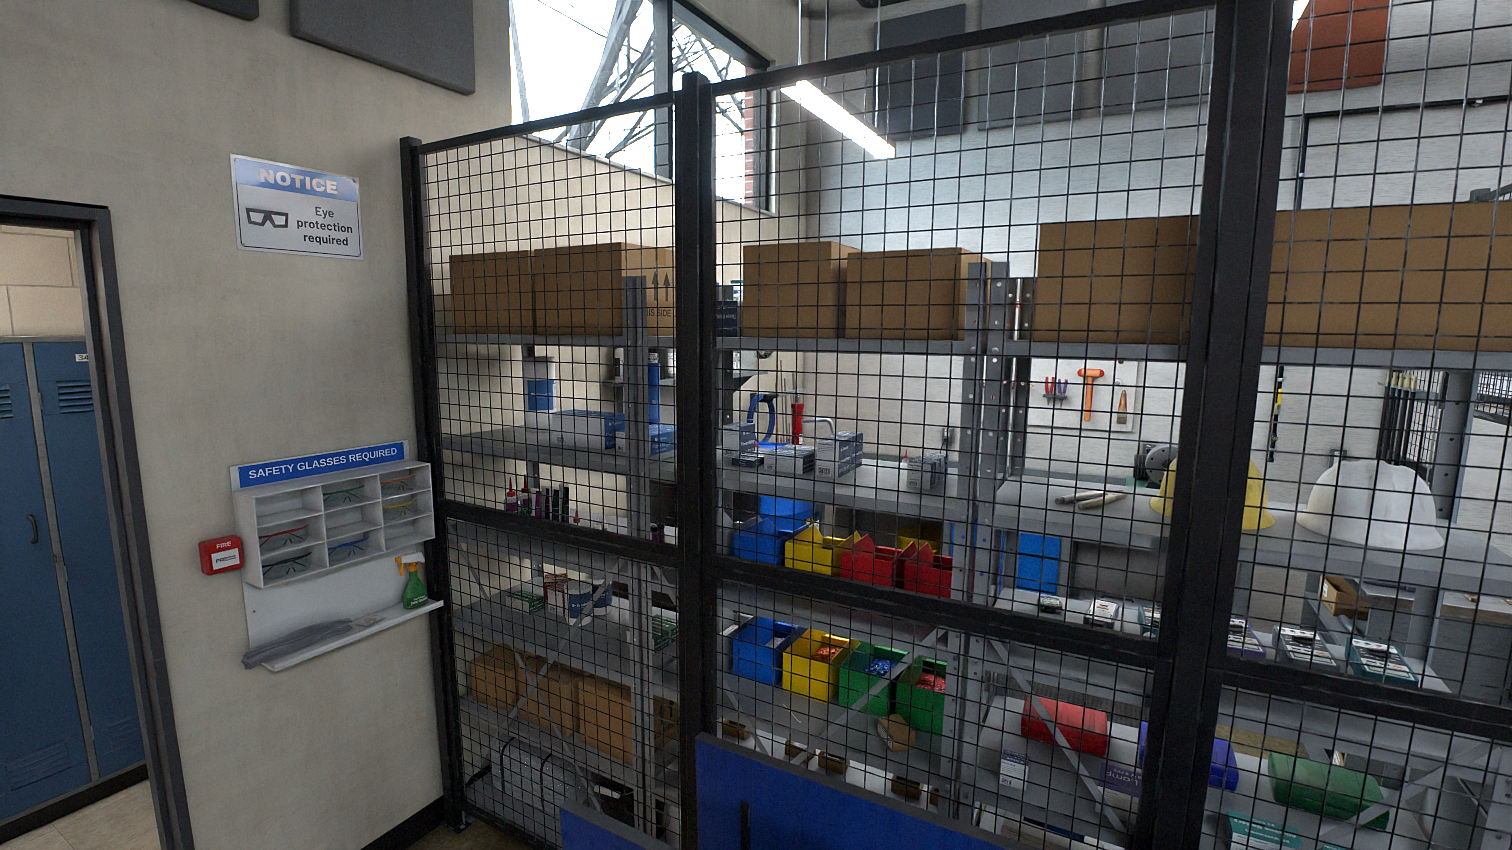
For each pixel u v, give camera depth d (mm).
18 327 2567
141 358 1628
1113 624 1550
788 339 1589
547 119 1832
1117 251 1282
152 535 1674
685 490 1737
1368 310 1109
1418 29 3170
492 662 2409
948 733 1508
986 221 4282
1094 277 1306
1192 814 1256
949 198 4376
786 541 1908
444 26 2220
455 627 2509
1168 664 1247
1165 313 1259
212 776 1827
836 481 1700
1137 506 1470
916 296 1488
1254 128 1077
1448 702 1049
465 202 2408
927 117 4332
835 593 1575
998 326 1351
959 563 1449
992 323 1356
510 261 2092
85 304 1579
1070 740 1624
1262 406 3684
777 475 1628
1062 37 3897
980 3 4136
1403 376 3104
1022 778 1483
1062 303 1275
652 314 1990
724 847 1334
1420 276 1069
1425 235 1060
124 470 1618
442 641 2365
